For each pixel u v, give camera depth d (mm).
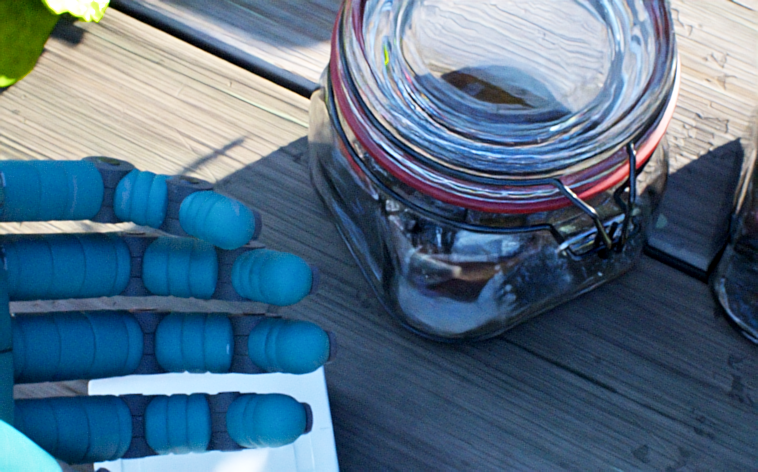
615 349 530
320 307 534
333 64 477
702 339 533
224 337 429
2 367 392
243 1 590
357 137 468
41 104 567
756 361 530
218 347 429
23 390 518
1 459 351
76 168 406
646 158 469
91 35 581
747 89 578
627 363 528
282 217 549
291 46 581
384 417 517
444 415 518
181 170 557
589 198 462
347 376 523
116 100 569
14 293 405
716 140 568
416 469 510
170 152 560
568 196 451
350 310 534
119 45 580
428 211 473
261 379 488
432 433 515
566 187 451
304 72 576
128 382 488
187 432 427
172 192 410
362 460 511
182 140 562
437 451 513
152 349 432
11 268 400
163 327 432
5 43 558
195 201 407
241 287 420
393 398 520
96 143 561
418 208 473
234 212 402
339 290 537
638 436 517
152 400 430
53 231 545
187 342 430
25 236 408
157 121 565
